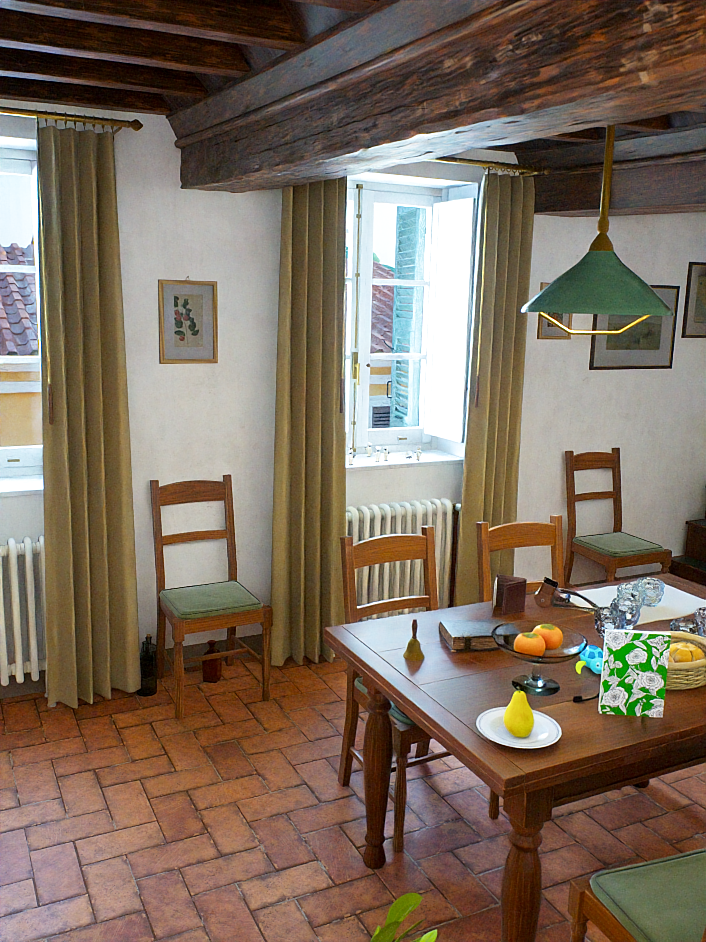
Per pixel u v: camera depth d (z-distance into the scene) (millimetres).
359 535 4236
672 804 3034
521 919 1943
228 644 4038
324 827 2853
